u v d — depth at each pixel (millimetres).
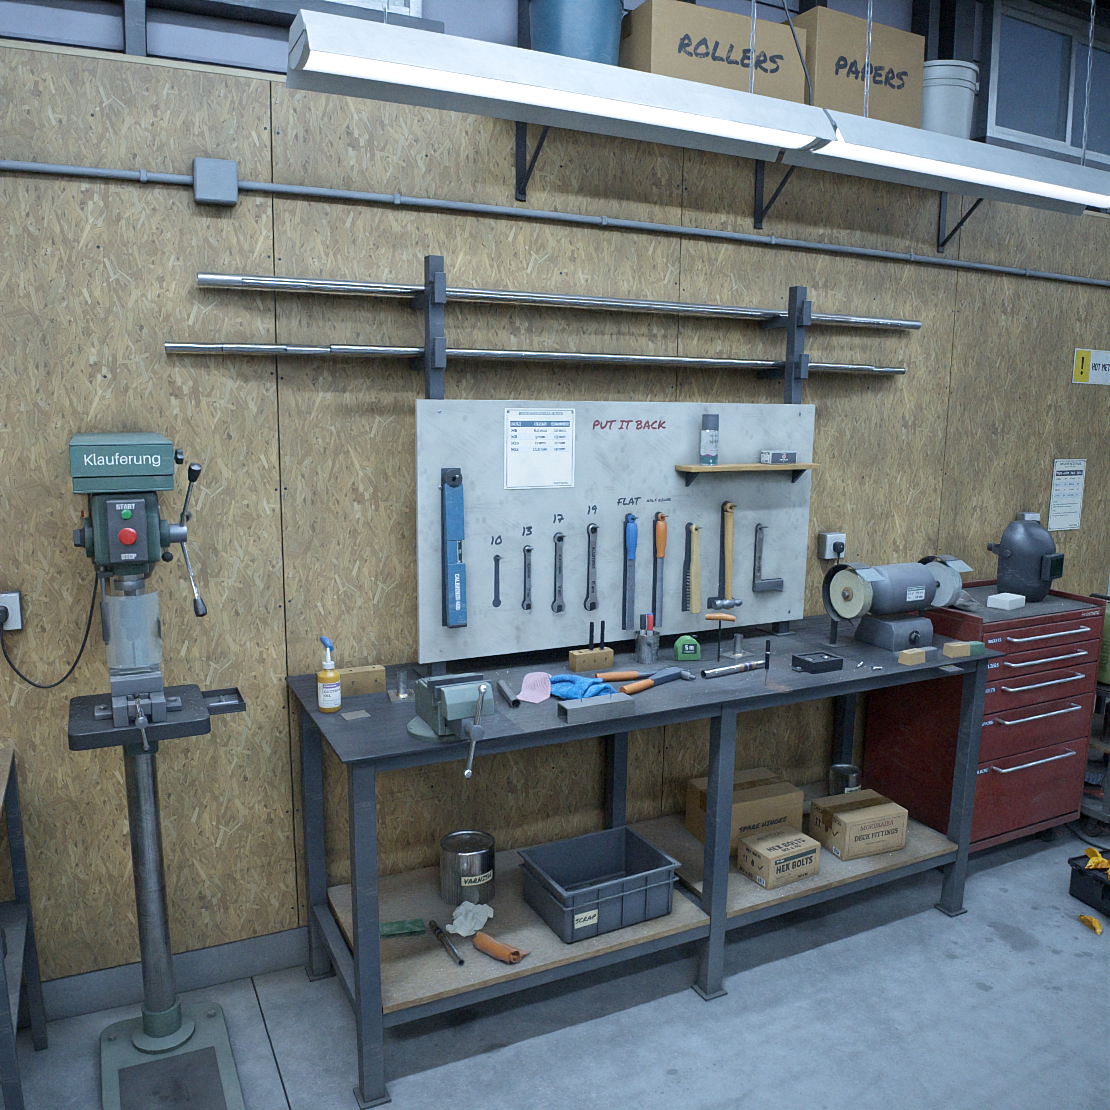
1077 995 2556
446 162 2495
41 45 2041
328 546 2521
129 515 1795
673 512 2756
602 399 2819
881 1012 2495
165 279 2238
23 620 2216
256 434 2392
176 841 2462
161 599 2351
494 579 2534
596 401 2586
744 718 3265
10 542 2178
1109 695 3376
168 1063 2182
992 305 3494
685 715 2373
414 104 1982
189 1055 2213
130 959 2454
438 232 2517
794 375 2896
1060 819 3370
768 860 2645
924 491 3483
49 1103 2102
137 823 2153
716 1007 2519
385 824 2723
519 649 2601
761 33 2506
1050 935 2858
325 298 2413
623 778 2982
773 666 2674
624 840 2726
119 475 1790
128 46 2129
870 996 2565
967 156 2422
